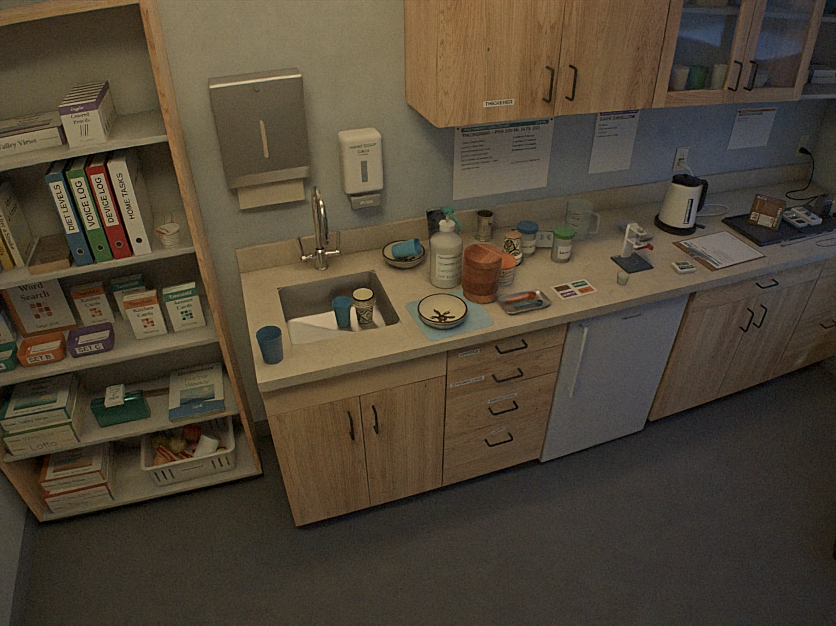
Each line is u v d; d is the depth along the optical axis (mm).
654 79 1808
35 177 1647
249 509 2281
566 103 1760
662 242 2237
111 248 1621
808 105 2534
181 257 1972
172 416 2027
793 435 2528
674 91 1868
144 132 1487
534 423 2209
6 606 1749
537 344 1945
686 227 2272
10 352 1774
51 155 1386
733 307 2223
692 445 2513
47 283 1797
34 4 1362
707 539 2116
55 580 1979
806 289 2352
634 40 1702
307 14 1660
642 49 1729
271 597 1972
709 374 2457
